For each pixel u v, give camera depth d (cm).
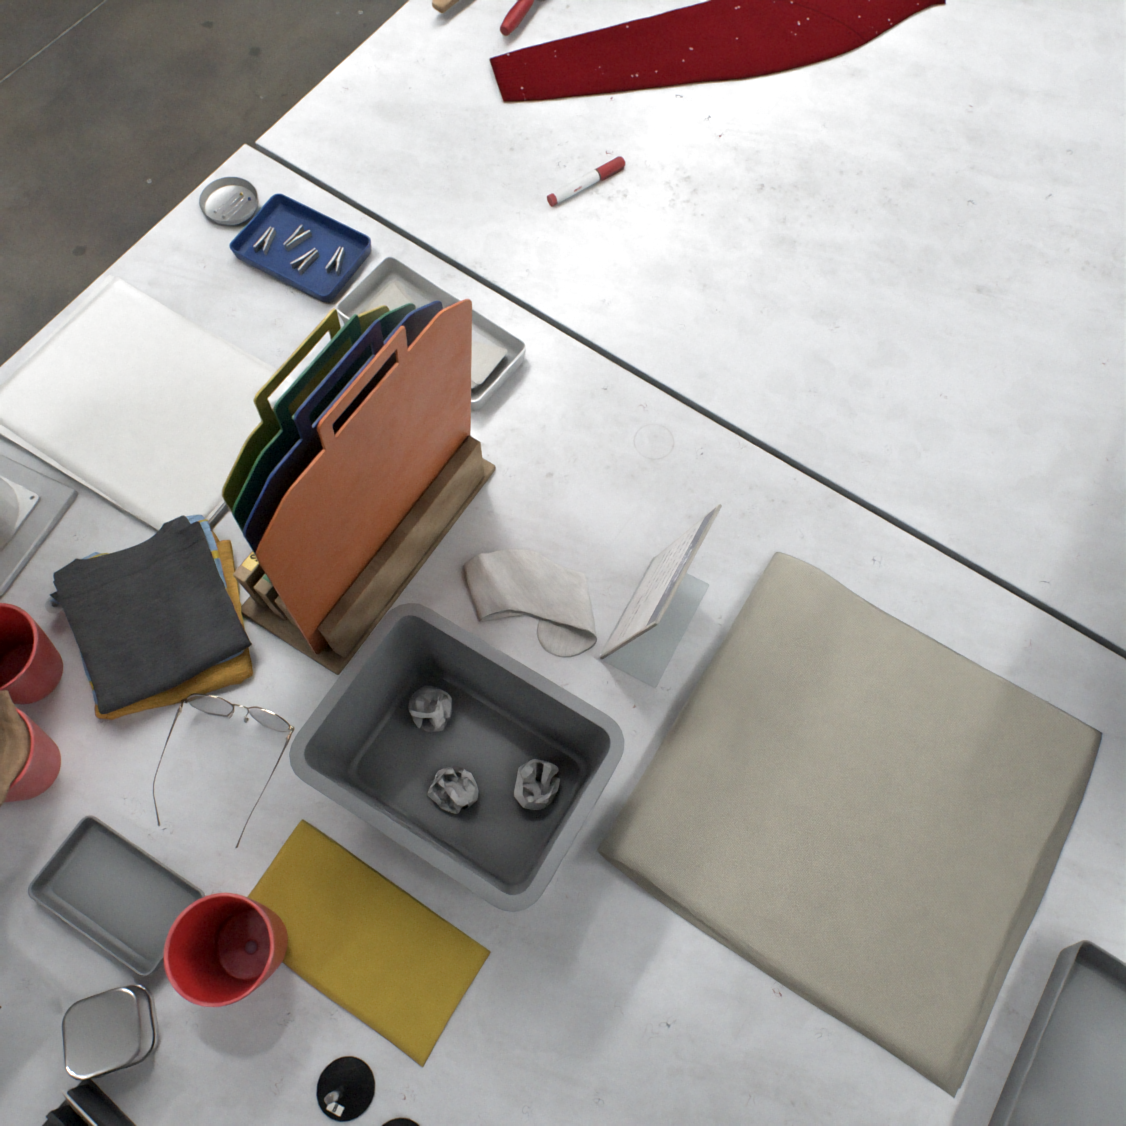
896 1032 101.3
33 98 266.3
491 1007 101.9
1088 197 146.3
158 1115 97.3
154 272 136.3
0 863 105.9
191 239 138.7
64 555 119.8
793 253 140.8
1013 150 149.5
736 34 156.1
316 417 89.8
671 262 139.7
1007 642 119.0
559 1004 102.1
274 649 116.0
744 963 104.2
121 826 107.8
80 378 127.9
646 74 152.2
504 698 109.8
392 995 101.7
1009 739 113.6
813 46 155.6
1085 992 103.7
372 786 109.7
